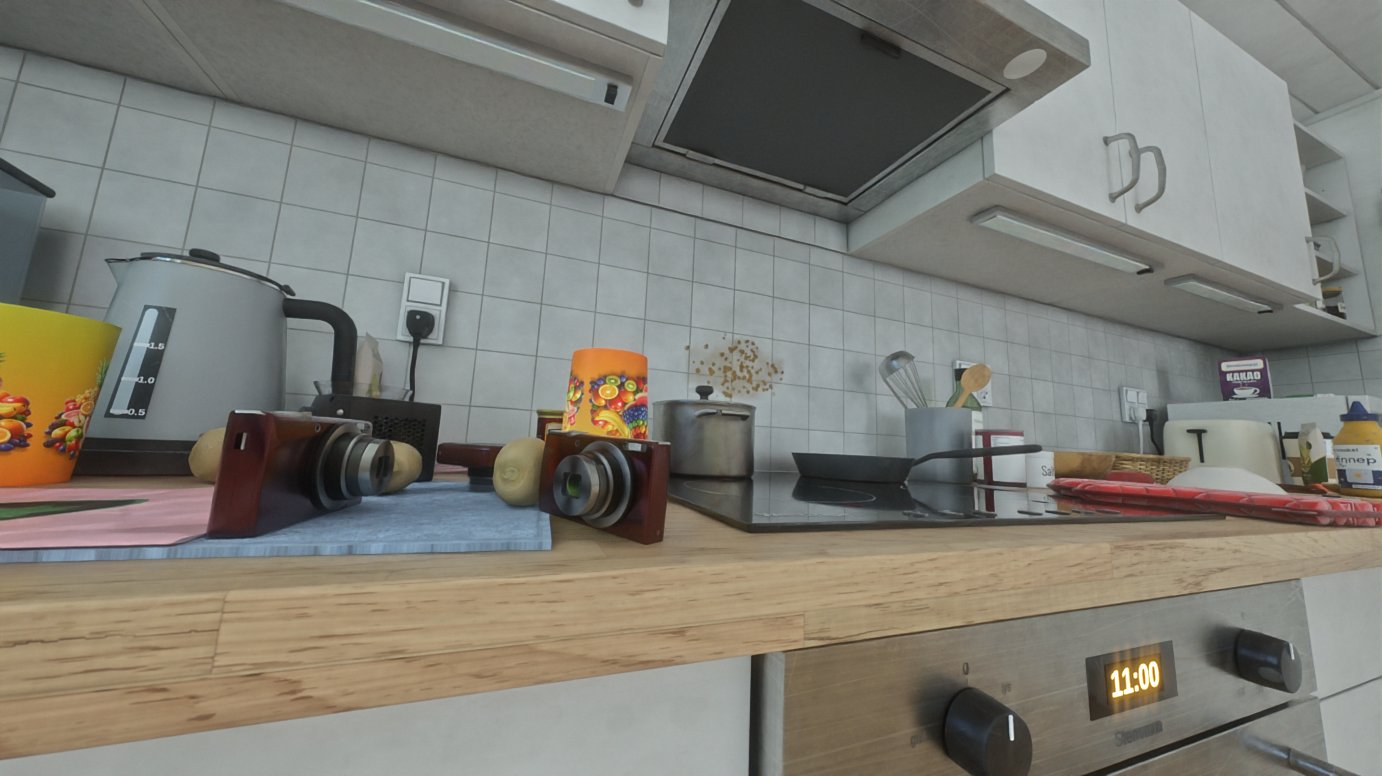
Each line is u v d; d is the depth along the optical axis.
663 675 0.206
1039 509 0.405
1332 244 1.141
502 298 0.748
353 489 0.222
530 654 0.153
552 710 0.188
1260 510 0.462
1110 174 0.852
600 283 0.813
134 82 0.605
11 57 0.564
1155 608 0.316
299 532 0.187
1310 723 0.379
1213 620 0.342
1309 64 1.402
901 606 0.214
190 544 0.161
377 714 0.166
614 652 0.163
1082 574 0.266
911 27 0.560
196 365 0.407
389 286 0.689
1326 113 1.576
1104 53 0.898
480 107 0.632
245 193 0.636
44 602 0.115
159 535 0.164
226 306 0.430
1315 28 1.289
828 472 0.700
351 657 0.135
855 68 0.632
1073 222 0.856
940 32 0.565
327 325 0.654
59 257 0.559
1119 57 0.919
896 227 0.908
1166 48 1.006
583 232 0.813
